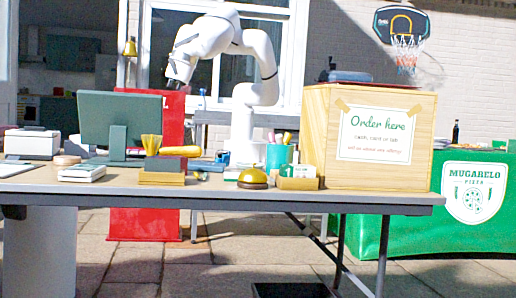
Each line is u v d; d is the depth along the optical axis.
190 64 1.325
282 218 4.107
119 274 2.557
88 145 1.526
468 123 6.131
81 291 2.302
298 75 4.504
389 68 5.877
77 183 1.084
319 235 3.622
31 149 1.393
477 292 2.638
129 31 4.210
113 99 1.396
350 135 1.229
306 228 1.539
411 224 3.122
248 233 3.548
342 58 5.763
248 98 1.631
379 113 1.236
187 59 1.317
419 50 5.679
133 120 1.434
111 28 9.939
